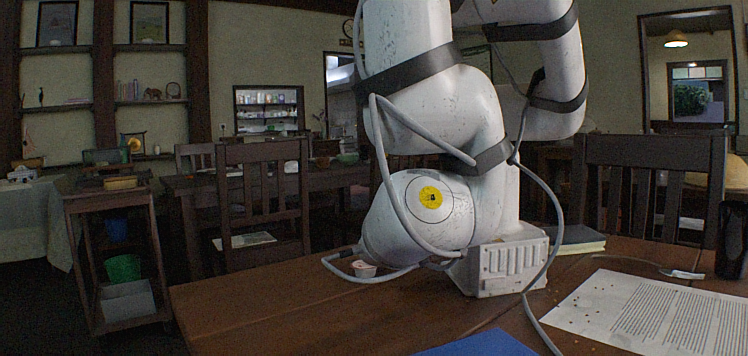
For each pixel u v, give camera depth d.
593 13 3.480
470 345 0.355
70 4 3.031
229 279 0.566
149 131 3.733
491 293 0.468
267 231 1.946
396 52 0.287
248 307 0.469
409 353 0.357
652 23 5.096
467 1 0.337
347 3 5.029
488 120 0.305
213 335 0.394
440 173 0.325
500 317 0.414
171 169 3.916
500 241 0.466
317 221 3.286
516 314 0.416
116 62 3.437
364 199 5.136
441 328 0.402
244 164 1.533
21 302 1.797
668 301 0.382
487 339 0.363
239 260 1.586
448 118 0.296
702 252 0.511
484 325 0.405
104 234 2.973
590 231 0.626
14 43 2.591
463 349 0.349
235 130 4.341
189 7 3.646
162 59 3.743
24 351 1.301
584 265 0.539
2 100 2.554
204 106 3.841
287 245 1.719
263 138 4.581
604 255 0.551
